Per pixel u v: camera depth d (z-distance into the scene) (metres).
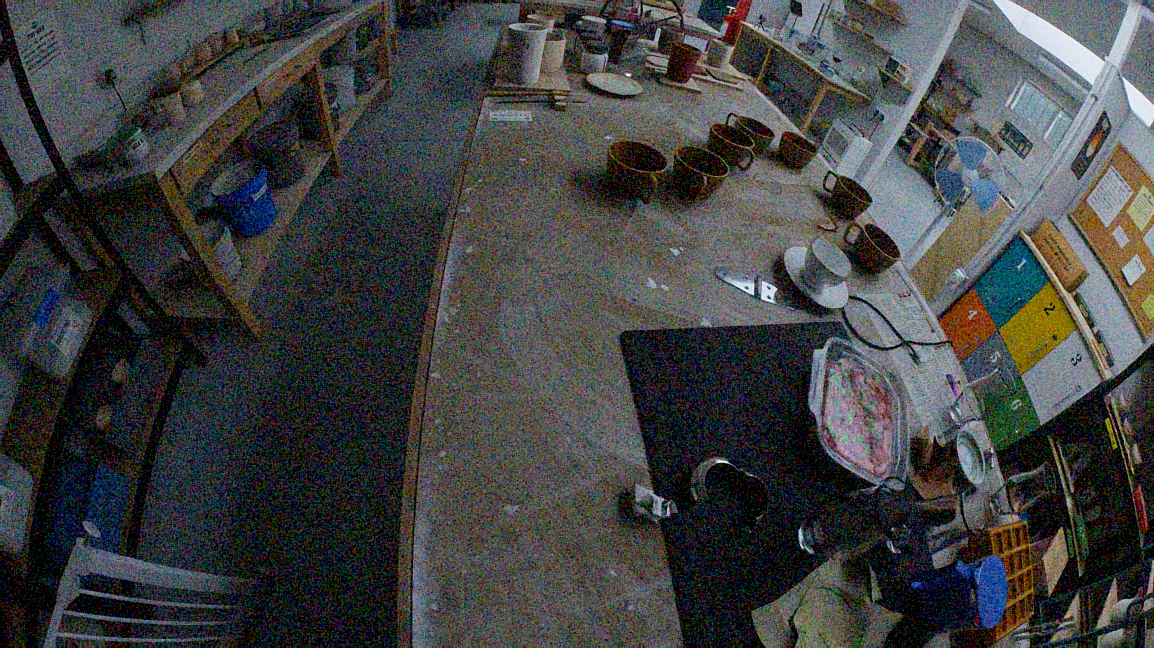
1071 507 0.660
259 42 1.259
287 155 1.535
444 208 1.904
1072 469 0.727
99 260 0.823
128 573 0.352
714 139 0.706
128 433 0.775
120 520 0.644
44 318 0.424
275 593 0.828
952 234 1.571
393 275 1.613
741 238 0.597
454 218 0.536
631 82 0.922
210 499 0.934
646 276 0.513
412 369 1.372
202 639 0.553
